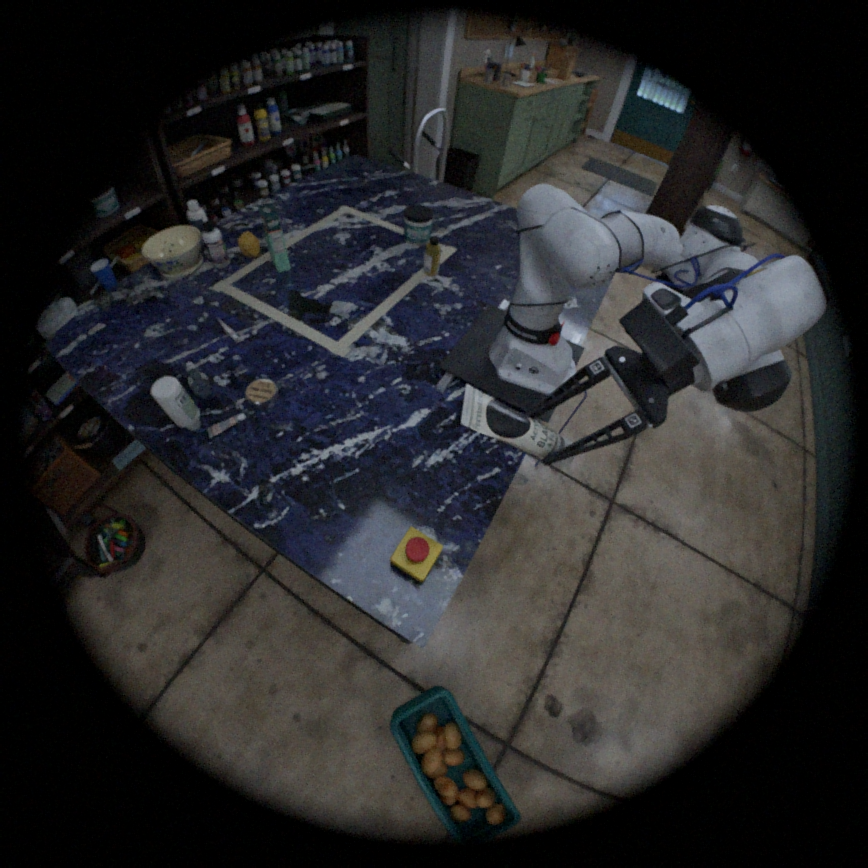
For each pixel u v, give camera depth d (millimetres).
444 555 674
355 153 1878
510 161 3100
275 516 680
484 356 922
